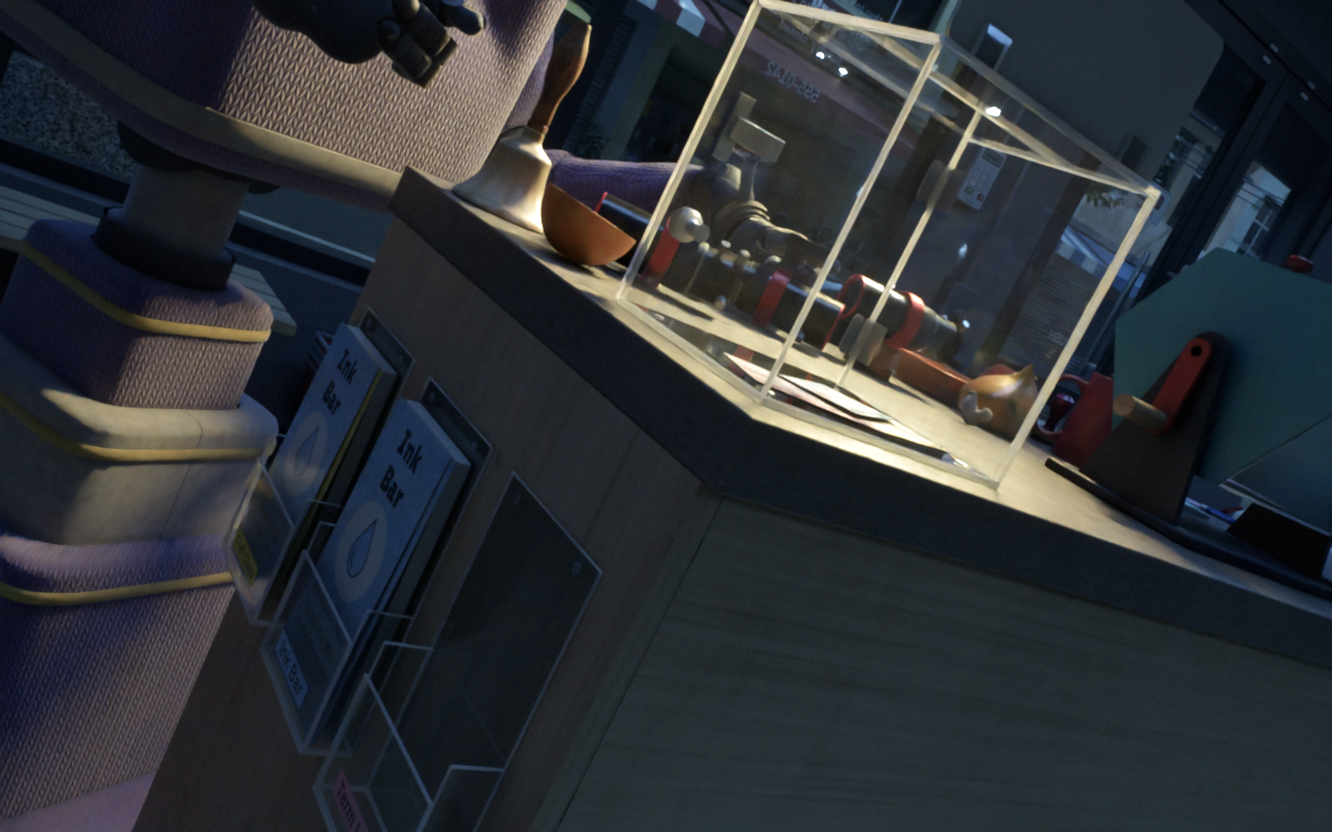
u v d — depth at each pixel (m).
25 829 1.078
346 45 0.707
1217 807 0.997
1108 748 0.858
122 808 1.161
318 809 0.769
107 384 1.044
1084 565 0.723
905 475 0.605
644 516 0.579
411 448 0.757
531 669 0.621
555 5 1.132
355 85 0.975
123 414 1.043
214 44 0.858
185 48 0.855
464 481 0.730
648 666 0.584
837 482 0.582
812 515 0.582
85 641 1.052
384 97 1.010
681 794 0.637
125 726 1.156
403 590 0.731
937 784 0.762
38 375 1.037
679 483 0.565
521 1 1.105
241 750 0.892
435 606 0.718
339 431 0.850
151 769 1.226
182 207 1.079
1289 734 1.011
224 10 0.851
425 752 0.683
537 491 0.662
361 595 0.747
